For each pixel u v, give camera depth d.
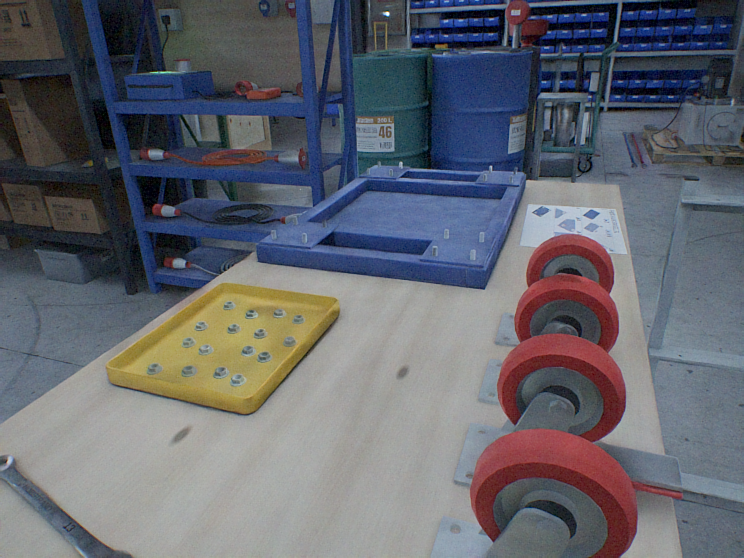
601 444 0.464
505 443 0.333
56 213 2.665
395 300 0.791
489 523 0.344
